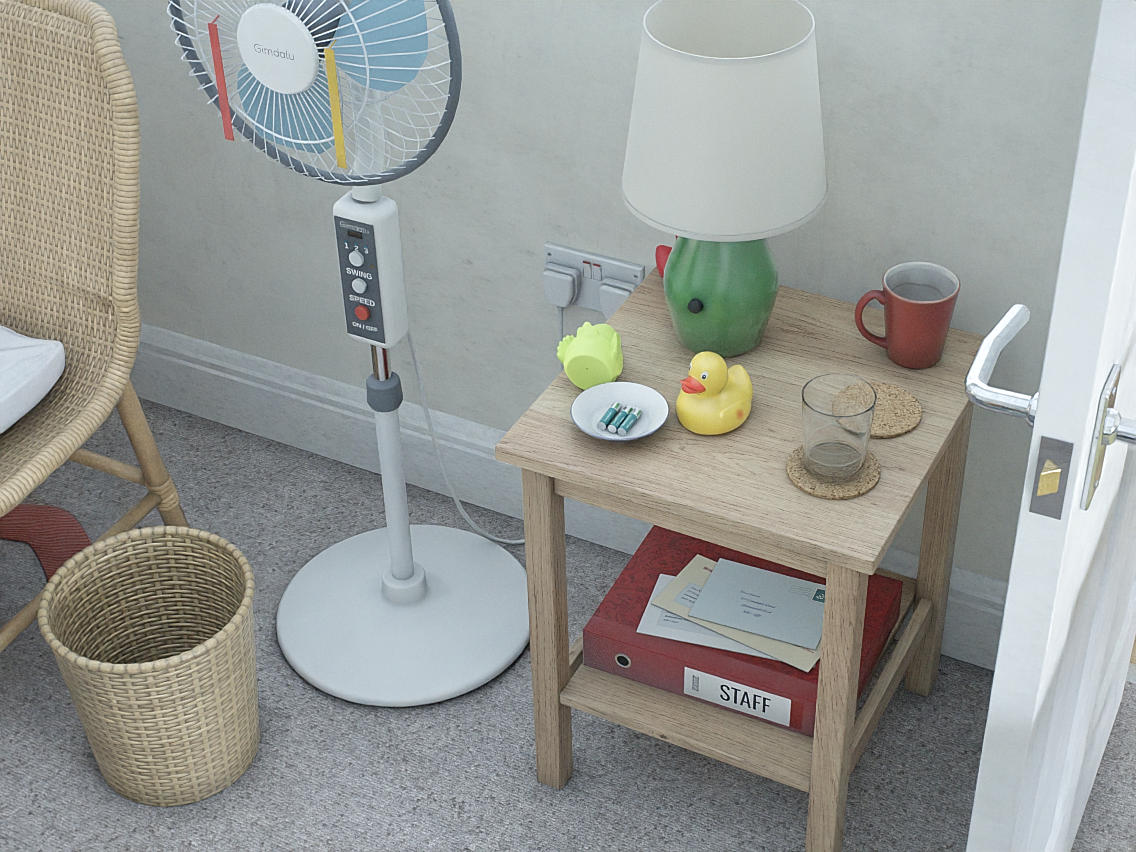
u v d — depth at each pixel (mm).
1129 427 1271
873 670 2271
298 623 2571
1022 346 2216
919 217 2185
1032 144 2064
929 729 2417
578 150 2370
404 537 2507
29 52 2300
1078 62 1986
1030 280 2161
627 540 2698
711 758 2386
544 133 2380
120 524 2537
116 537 2351
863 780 2349
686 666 2206
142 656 2454
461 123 2437
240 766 2367
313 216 2662
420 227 2574
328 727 2447
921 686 2457
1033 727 1398
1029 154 2073
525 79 2347
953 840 2267
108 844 2296
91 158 2298
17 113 2344
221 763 2329
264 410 2927
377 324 2275
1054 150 2056
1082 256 1155
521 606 2590
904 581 2396
